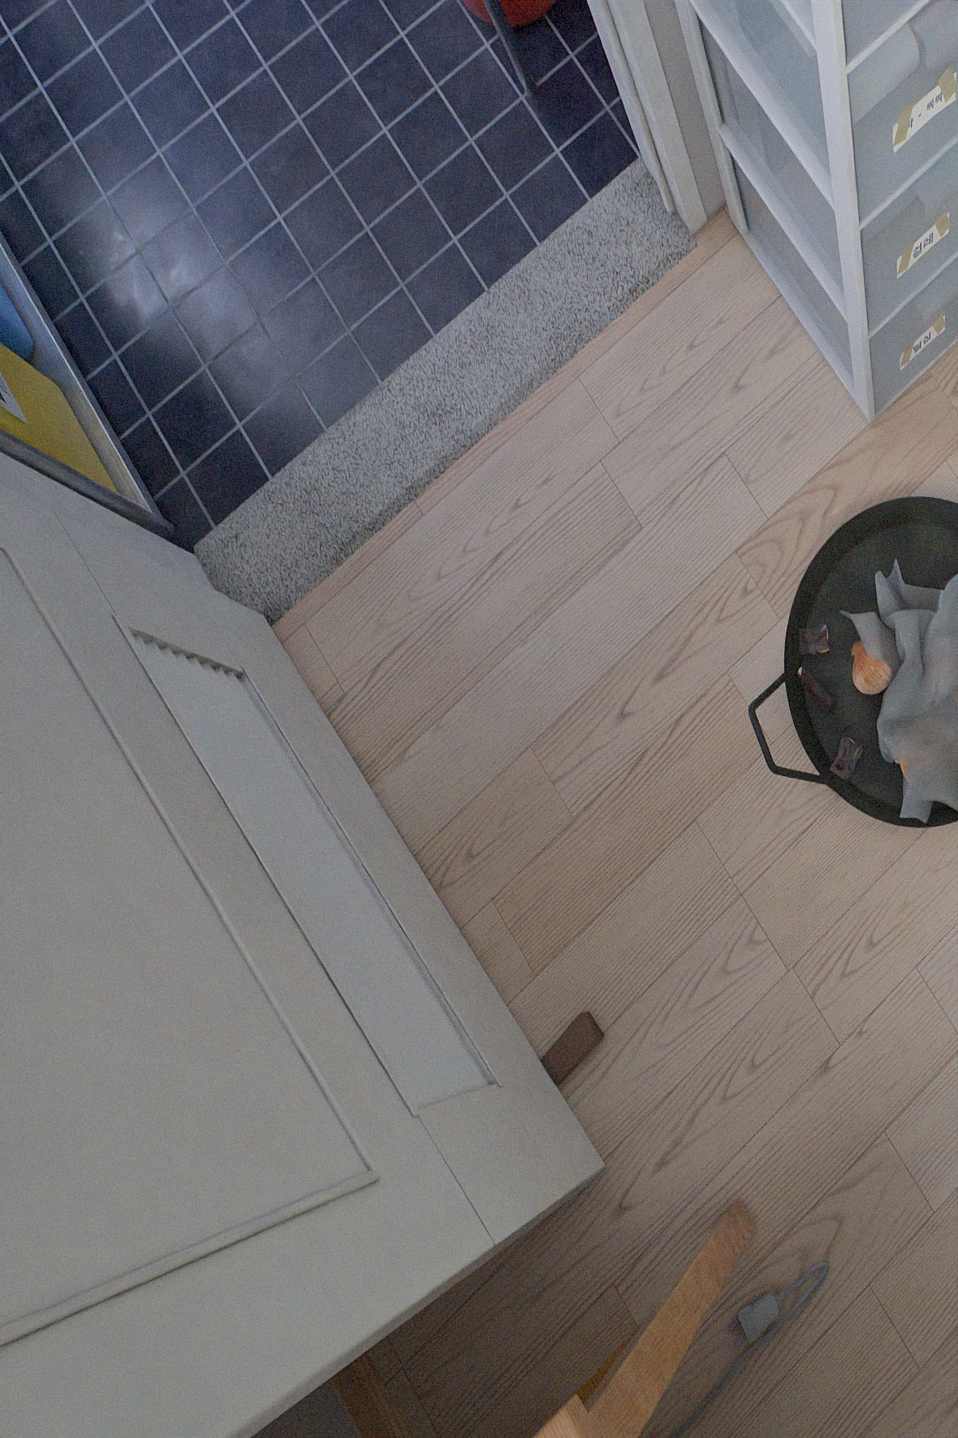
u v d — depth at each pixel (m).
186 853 0.934
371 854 1.294
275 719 1.279
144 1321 0.611
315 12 1.625
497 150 1.593
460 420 1.519
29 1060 0.650
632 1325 1.340
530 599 1.485
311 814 1.238
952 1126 1.382
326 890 1.143
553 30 1.626
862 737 1.453
